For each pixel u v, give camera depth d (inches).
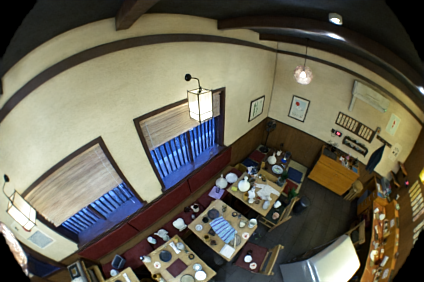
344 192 84.62
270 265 40.03
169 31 32.31
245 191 76.27
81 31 14.13
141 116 40.51
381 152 49.74
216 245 52.18
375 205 43.22
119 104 33.43
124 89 32.54
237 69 65.52
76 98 22.48
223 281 52.40
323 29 19.64
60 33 9.28
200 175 80.88
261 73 86.23
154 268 40.97
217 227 58.96
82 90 23.00
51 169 20.64
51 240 18.19
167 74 40.61
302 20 22.31
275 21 28.25
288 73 94.25
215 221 61.43
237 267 59.51
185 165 76.00
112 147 36.96
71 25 9.84
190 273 40.85
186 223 70.45
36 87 10.72
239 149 112.75
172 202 71.56
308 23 21.69
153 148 51.76
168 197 66.92
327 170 89.34
